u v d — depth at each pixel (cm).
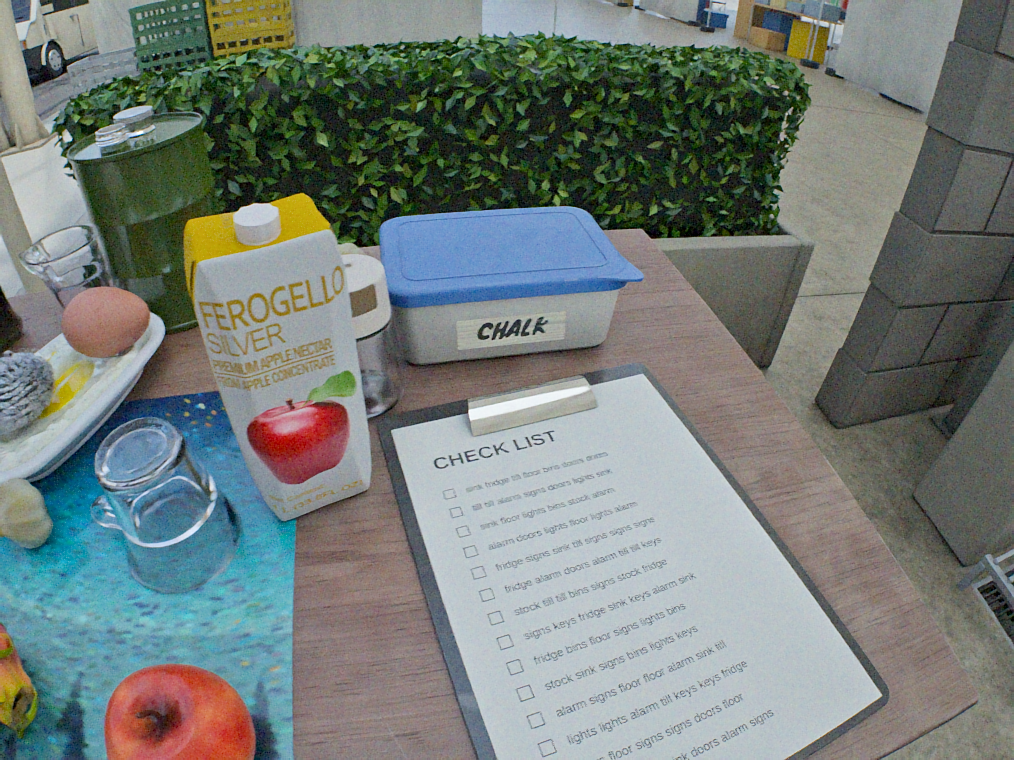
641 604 31.2
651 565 33.2
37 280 104.0
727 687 27.1
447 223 50.7
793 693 26.5
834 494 37.8
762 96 117.6
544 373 47.4
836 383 139.3
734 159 126.1
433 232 49.3
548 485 37.9
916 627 29.3
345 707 26.5
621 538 34.7
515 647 29.1
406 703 26.9
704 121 115.1
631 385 45.9
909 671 27.1
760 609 30.7
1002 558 93.0
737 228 140.0
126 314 40.3
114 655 26.9
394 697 27.1
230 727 21.0
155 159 41.0
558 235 49.4
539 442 40.9
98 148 42.3
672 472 38.9
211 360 26.4
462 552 33.7
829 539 34.8
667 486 37.9
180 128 45.0
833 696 26.2
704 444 41.2
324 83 102.4
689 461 39.7
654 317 54.3
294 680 27.4
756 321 147.4
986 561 94.9
